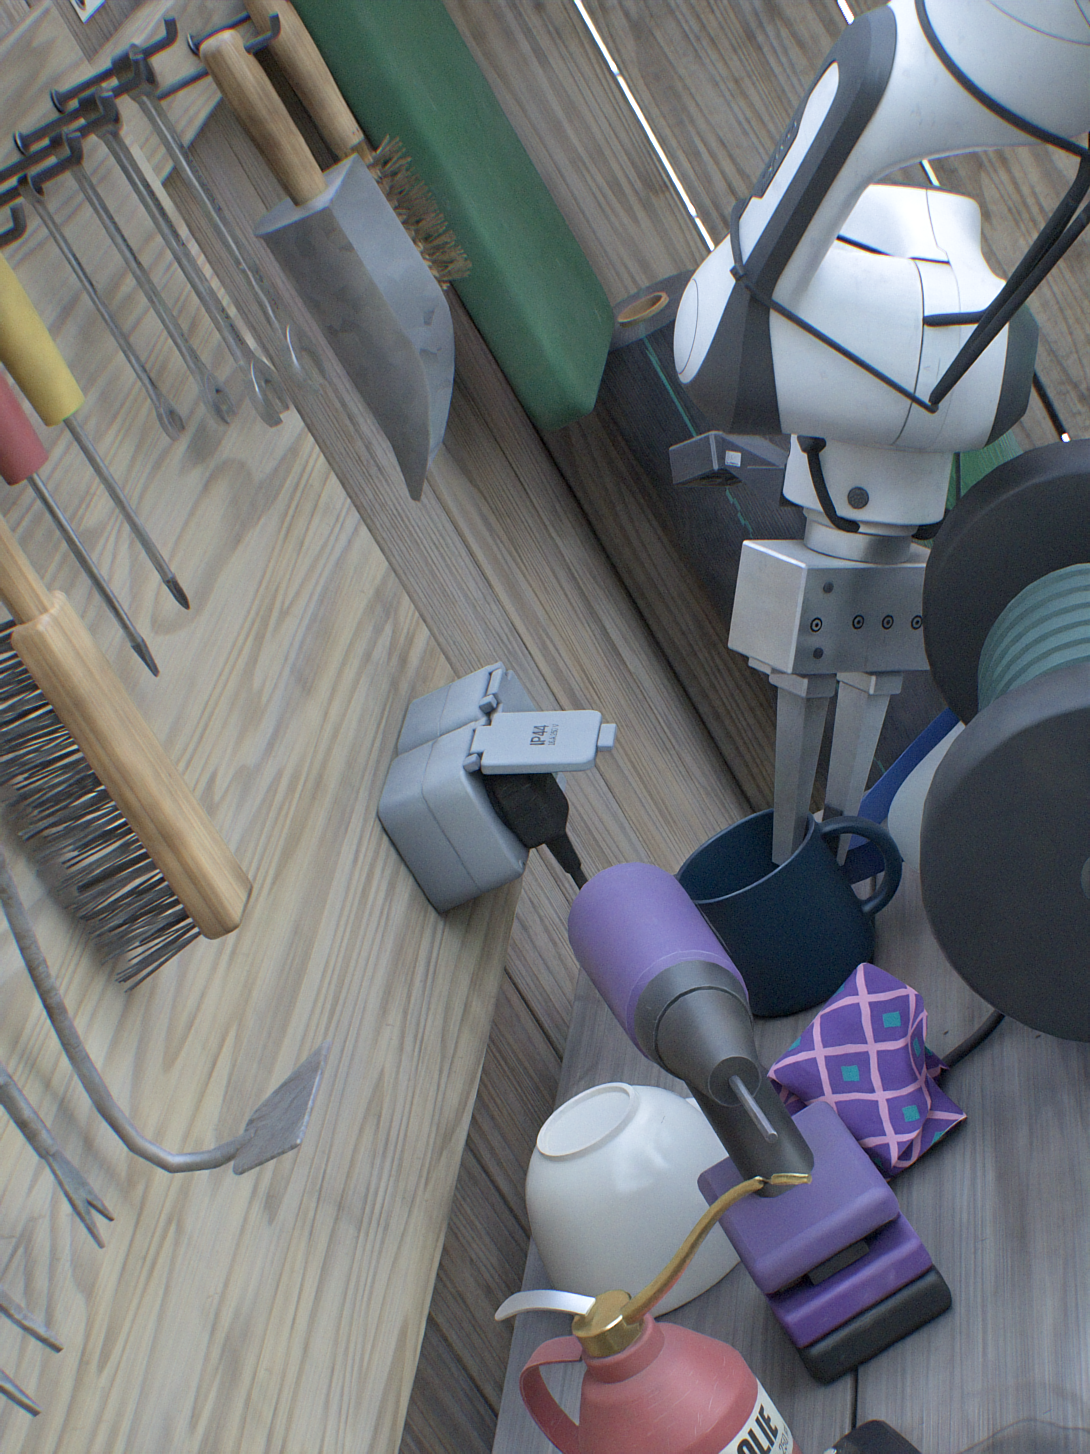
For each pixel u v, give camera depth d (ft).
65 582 5.087
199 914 4.629
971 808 4.930
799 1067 5.487
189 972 4.970
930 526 5.974
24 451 4.686
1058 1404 4.760
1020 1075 5.554
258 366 5.760
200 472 5.771
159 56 6.560
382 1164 5.353
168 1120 4.719
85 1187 4.079
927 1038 5.807
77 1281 4.298
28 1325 3.899
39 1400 4.091
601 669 8.272
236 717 5.507
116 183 5.921
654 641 8.815
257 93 6.336
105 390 5.517
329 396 7.189
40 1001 4.502
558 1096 6.308
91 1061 4.406
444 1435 5.666
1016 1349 4.922
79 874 4.619
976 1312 5.052
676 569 8.711
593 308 7.919
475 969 6.077
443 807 5.893
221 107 7.261
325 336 6.598
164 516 5.548
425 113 7.237
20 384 4.873
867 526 5.868
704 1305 5.448
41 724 4.827
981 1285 5.105
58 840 4.602
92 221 5.746
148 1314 4.440
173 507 5.599
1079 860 4.962
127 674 5.172
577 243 8.026
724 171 8.407
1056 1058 5.542
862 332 5.411
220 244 6.920
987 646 5.535
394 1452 4.973
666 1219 5.435
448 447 7.827
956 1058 5.666
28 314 4.844
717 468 6.181
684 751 8.670
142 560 5.394
